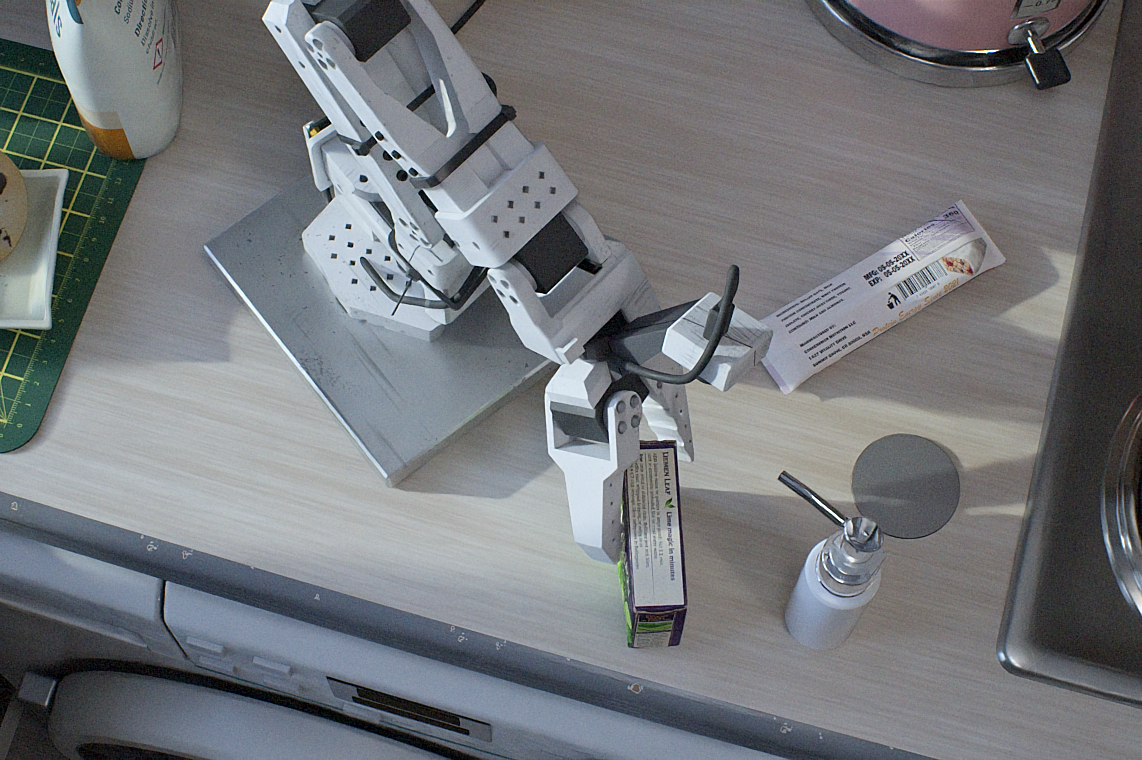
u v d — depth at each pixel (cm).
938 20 108.9
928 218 110.9
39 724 190.0
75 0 94.1
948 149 112.6
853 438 105.8
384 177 91.1
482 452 105.1
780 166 111.9
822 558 92.1
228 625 108.8
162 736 123.8
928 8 108.2
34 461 104.4
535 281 90.0
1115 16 116.2
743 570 102.9
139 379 106.3
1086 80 114.5
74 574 109.5
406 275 97.7
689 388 106.7
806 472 105.0
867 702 100.4
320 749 121.0
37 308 106.5
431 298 100.8
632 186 111.2
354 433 103.4
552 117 112.8
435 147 87.2
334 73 85.8
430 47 87.5
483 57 114.2
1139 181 111.7
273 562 102.6
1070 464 104.8
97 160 111.0
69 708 131.7
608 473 94.3
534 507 104.0
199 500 103.8
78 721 129.8
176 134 112.0
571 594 102.3
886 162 112.1
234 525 103.3
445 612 101.8
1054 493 104.2
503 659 101.3
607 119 112.8
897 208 111.1
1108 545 103.2
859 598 93.9
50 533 104.0
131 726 125.4
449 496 104.2
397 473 102.9
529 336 92.3
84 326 107.4
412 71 90.7
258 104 112.8
